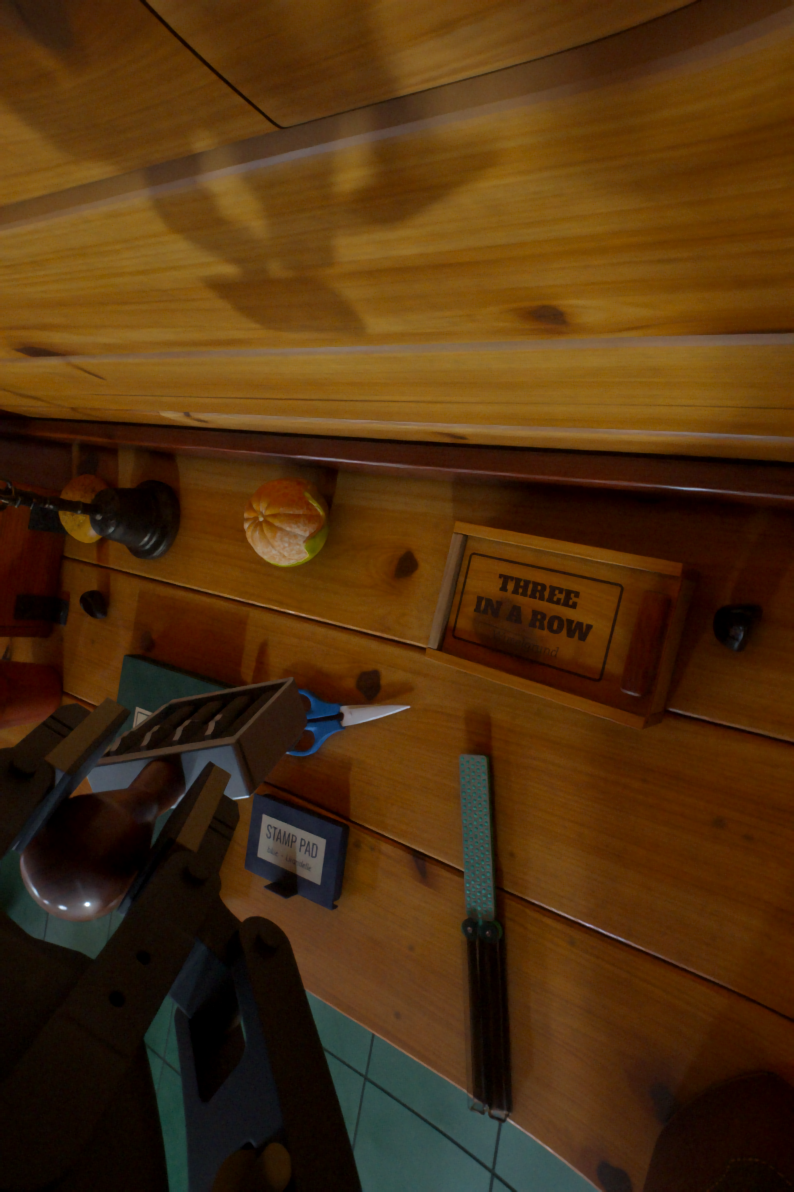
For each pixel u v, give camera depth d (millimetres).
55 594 821
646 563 407
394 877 539
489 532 464
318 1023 1626
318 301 255
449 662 474
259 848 598
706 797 423
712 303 199
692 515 440
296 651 611
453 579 479
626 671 399
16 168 190
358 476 588
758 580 416
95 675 768
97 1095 86
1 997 97
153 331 336
